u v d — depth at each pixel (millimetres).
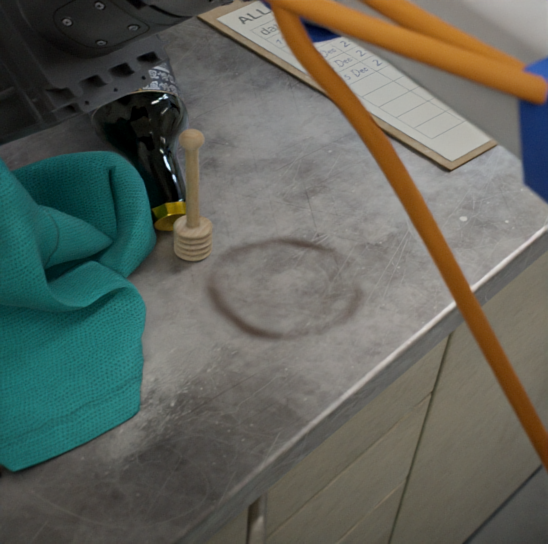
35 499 590
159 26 508
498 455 1202
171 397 636
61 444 609
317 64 373
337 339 667
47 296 621
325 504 820
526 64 278
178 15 502
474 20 311
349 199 746
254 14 877
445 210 741
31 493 592
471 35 315
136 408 626
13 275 611
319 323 674
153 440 616
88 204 701
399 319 678
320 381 646
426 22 293
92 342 652
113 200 701
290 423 626
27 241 608
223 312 678
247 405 633
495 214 740
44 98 521
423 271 705
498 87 271
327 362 655
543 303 938
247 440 618
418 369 786
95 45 521
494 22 304
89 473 601
